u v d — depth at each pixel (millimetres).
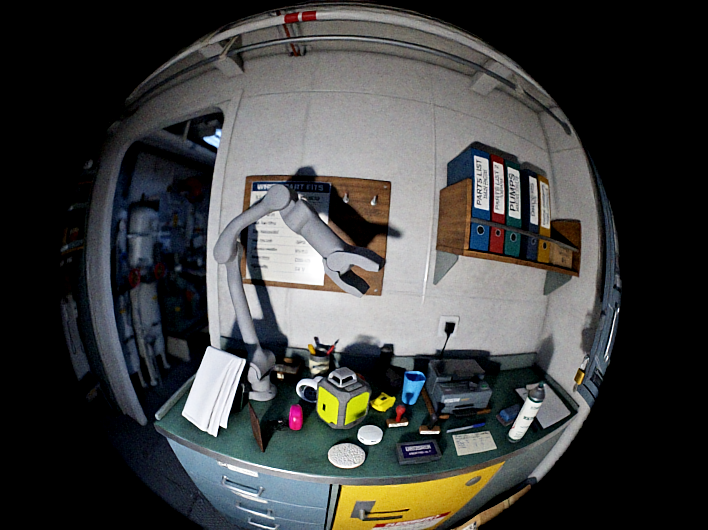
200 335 3094
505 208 638
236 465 458
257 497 500
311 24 501
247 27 326
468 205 617
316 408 670
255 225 885
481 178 618
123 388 1124
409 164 840
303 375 902
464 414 642
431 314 936
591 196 491
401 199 866
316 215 621
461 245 655
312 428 621
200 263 3075
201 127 1283
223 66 659
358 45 681
